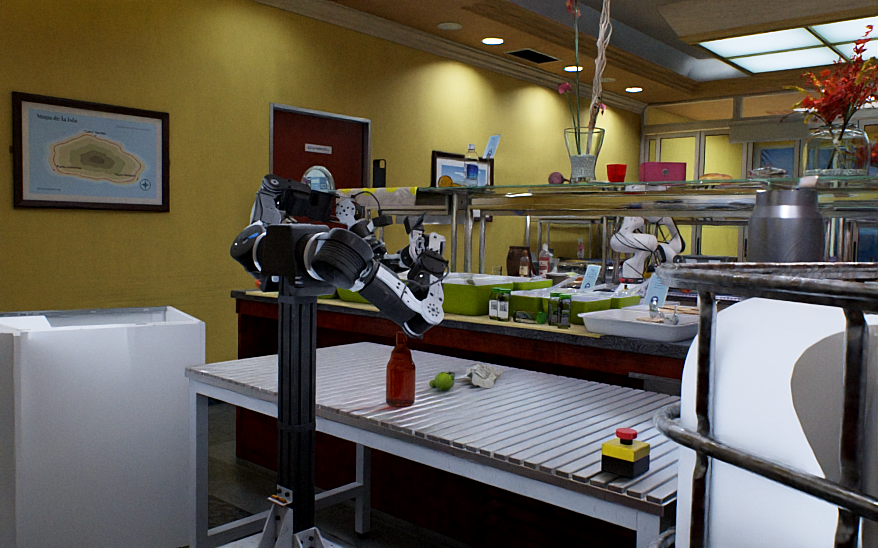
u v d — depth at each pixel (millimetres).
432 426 1705
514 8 5891
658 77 8131
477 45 6697
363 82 5876
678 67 8826
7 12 3908
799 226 2138
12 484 2328
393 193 3691
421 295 1610
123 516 2509
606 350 2383
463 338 2771
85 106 4220
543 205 3380
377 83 5994
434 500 2900
